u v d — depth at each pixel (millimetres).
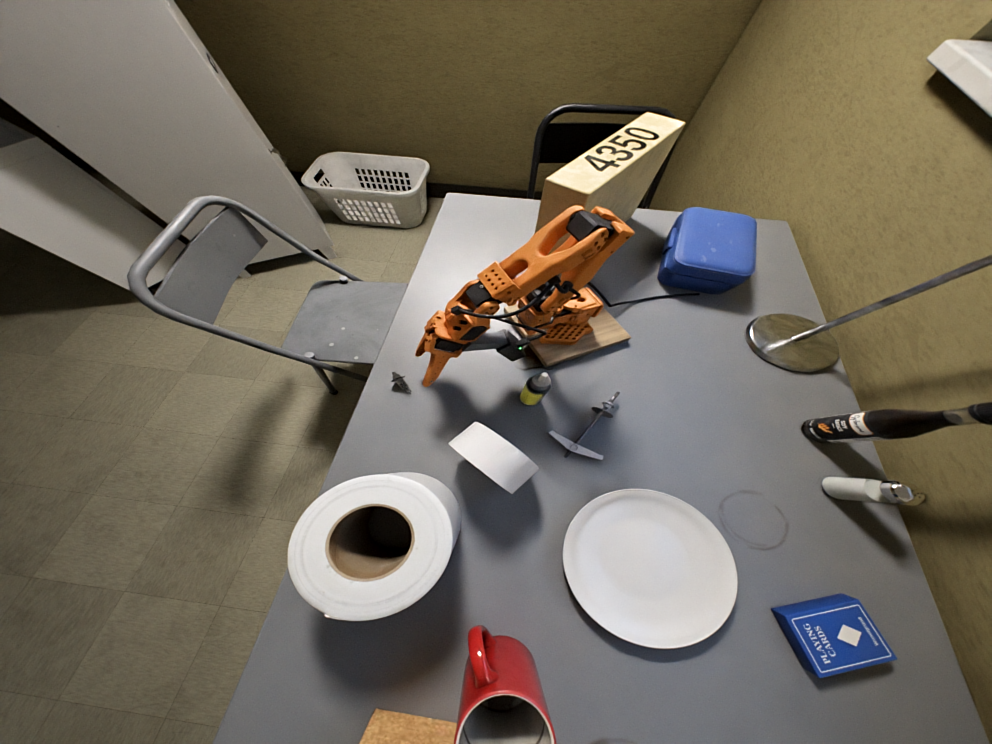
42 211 1035
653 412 461
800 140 704
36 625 887
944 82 459
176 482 1072
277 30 1170
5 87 752
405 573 279
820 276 594
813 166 657
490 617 345
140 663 852
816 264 607
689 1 978
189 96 871
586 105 811
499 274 318
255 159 1066
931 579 377
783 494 409
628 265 603
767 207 765
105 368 1275
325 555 284
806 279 591
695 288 562
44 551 972
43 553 970
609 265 602
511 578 362
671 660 330
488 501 401
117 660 854
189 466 1097
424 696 315
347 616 265
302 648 331
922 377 421
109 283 1489
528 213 673
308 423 1176
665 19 1022
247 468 1096
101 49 748
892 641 339
